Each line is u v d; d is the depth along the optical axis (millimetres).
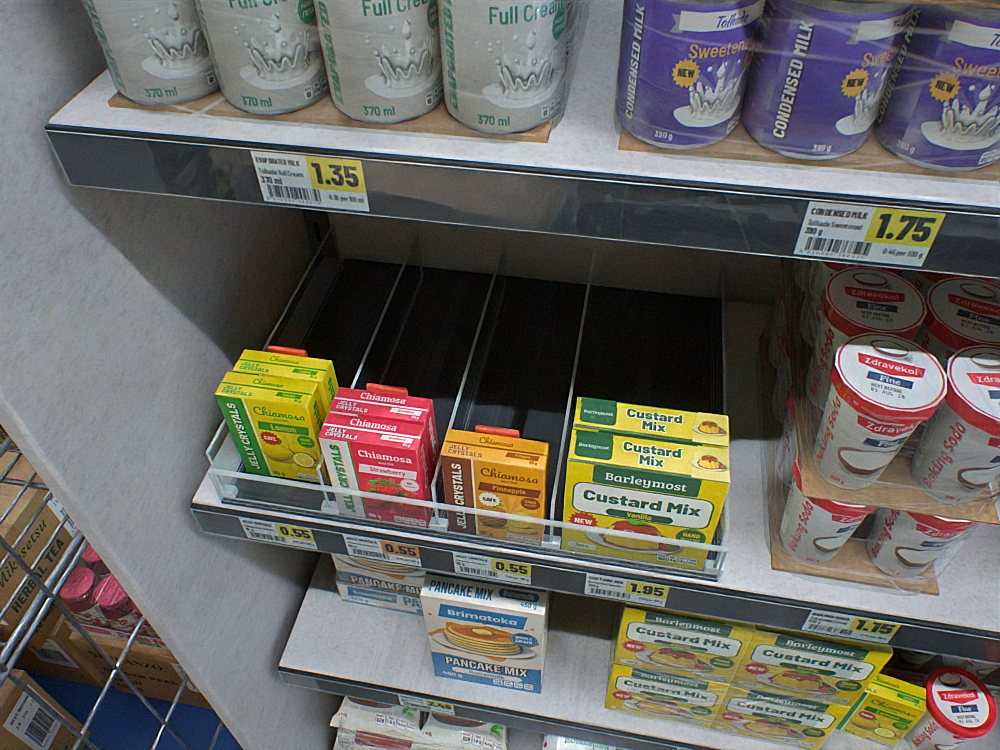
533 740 1209
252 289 802
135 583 657
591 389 776
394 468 615
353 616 987
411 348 821
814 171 422
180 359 684
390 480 628
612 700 878
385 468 618
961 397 488
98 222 558
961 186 410
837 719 800
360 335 835
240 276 774
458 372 795
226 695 853
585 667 937
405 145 448
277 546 944
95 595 1333
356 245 922
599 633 966
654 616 722
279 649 988
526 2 393
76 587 1344
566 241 861
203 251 701
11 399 496
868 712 832
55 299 524
